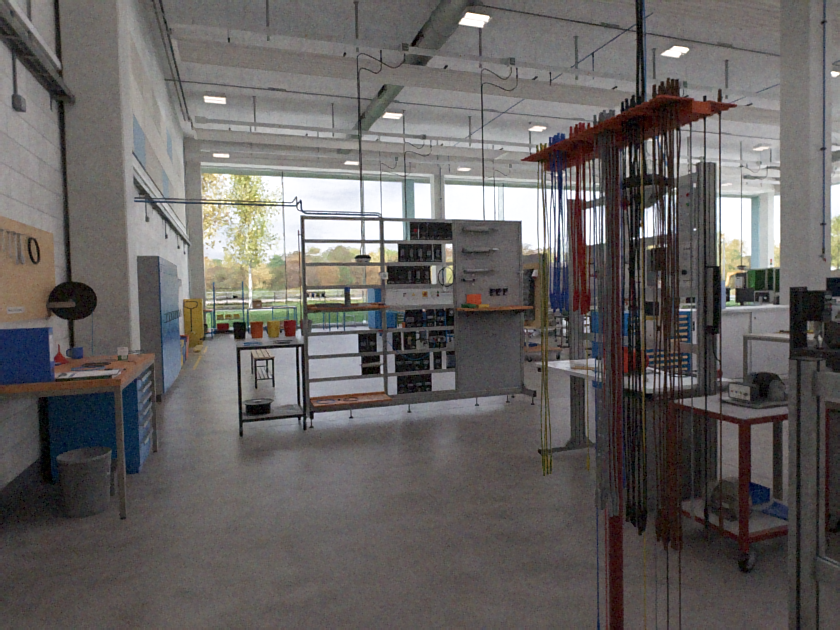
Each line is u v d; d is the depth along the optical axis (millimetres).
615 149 1365
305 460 4297
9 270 3370
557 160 1516
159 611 2282
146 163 9254
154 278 6734
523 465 4056
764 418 2485
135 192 8265
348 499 3468
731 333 7159
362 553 2748
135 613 2271
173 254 13524
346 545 2839
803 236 7637
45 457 3982
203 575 2567
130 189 4975
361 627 2142
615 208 1370
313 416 5308
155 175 10363
